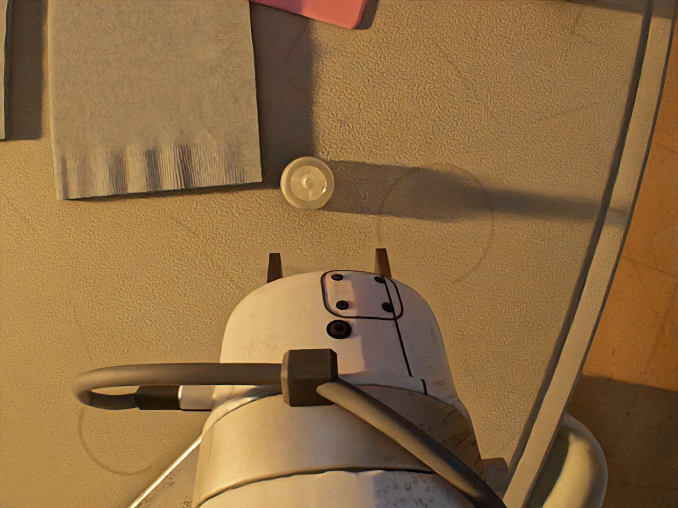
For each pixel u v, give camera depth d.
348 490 0.085
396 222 0.290
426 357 0.133
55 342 0.283
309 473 0.090
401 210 0.289
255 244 0.285
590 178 0.297
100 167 0.265
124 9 0.252
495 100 0.284
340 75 0.275
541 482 0.862
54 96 0.256
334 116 0.278
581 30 0.282
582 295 0.308
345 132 0.280
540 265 0.302
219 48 0.260
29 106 0.261
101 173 0.265
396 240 0.292
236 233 0.283
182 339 0.290
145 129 0.264
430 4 0.273
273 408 0.101
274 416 0.100
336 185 0.284
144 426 0.296
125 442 0.296
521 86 0.284
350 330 0.131
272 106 0.274
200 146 0.268
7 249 0.272
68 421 0.291
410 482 0.088
